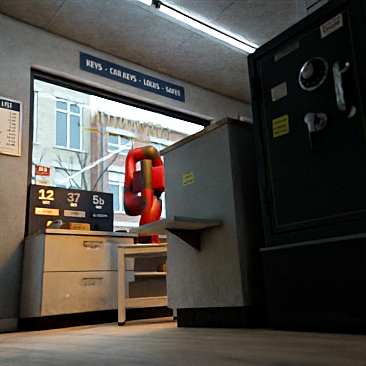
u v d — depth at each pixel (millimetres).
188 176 2126
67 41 3890
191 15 3662
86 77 3922
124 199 3070
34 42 3685
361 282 1374
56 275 2924
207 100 4883
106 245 3206
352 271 1400
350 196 1448
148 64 4351
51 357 1199
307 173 1589
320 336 1328
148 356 1042
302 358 889
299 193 1605
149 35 3893
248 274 1807
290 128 1676
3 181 3243
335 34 1579
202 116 4815
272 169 1719
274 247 1644
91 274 3080
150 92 4366
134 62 4304
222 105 5028
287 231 1675
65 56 3839
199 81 4738
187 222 1787
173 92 4565
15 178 3302
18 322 3087
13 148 3343
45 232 2941
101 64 4057
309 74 1595
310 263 1520
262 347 1095
